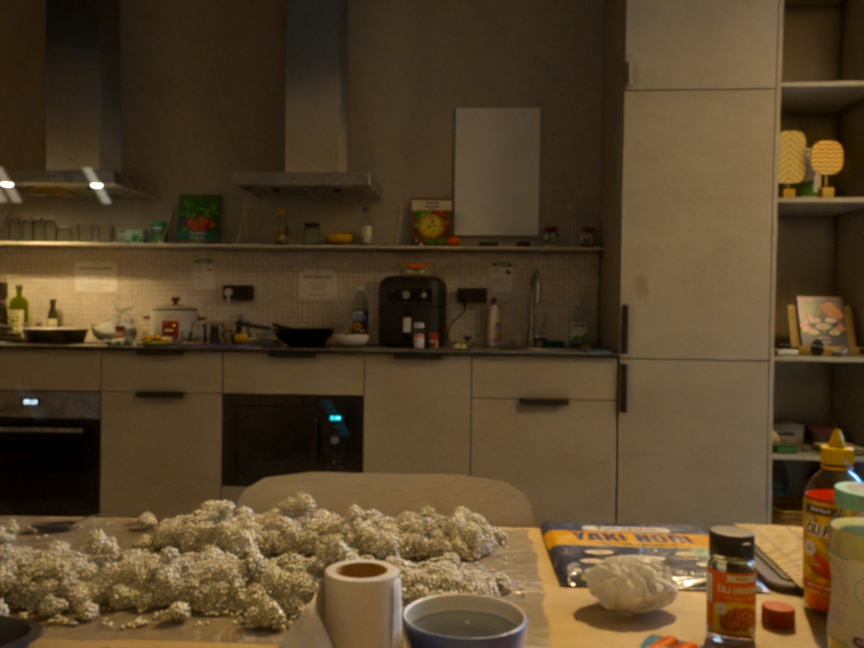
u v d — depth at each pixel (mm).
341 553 872
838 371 3797
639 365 3440
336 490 1261
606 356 3425
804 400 3876
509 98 4045
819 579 857
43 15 4166
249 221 4128
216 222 4082
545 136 4039
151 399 3559
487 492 1245
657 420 3440
